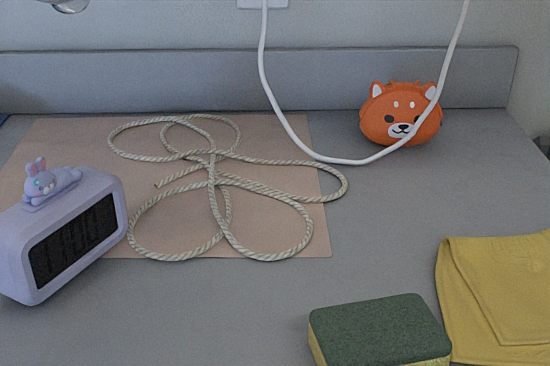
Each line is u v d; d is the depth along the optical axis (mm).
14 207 526
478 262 572
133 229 631
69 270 551
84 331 509
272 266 581
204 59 838
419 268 578
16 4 812
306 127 834
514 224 639
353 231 629
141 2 815
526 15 836
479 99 878
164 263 585
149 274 572
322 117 863
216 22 831
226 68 845
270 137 807
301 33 841
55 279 540
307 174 726
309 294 547
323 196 673
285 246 606
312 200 669
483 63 850
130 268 579
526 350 481
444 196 686
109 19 825
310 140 799
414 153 772
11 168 741
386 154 770
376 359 440
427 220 645
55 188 531
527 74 879
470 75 859
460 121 851
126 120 855
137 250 594
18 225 504
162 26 832
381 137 768
